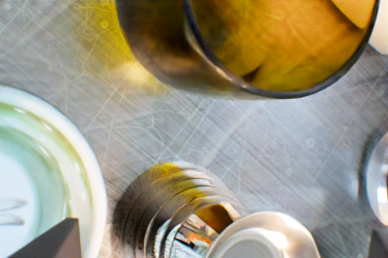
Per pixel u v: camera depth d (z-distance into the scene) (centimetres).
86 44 24.1
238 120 27.5
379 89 31.0
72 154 22.4
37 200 22.8
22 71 23.1
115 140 25.0
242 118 27.6
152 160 25.8
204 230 20.9
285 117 28.6
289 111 28.7
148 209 23.5
